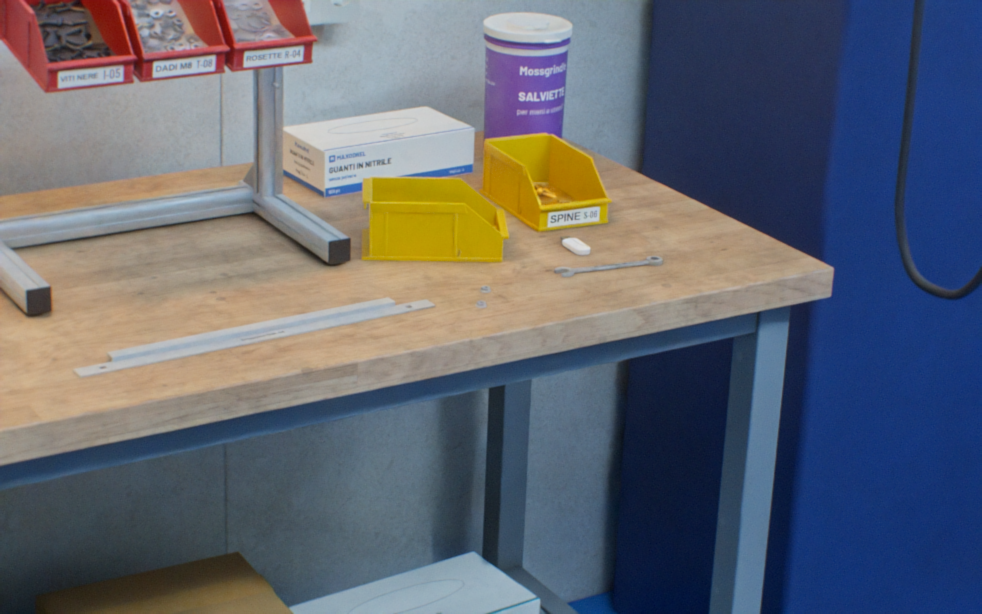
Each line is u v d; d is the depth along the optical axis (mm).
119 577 2774
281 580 3173
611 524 3508
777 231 2934
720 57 2984
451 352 2253
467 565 3011
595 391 3386
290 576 3180
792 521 3017
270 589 2760
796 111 2853
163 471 2992
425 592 2930
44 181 2738
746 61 2932
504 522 3217
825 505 3036
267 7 2433
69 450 2040
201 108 2827
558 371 2403
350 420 3141
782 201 2913
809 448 2976
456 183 2558
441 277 2437
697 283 2453
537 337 2311
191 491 3030
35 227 2464
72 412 2035
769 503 2663
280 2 2411
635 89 3218
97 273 2405
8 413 2027
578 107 3171
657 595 3364
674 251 2557
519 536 3244
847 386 2974
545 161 2766
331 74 2918
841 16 2739
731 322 2525
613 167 2880
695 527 3236
